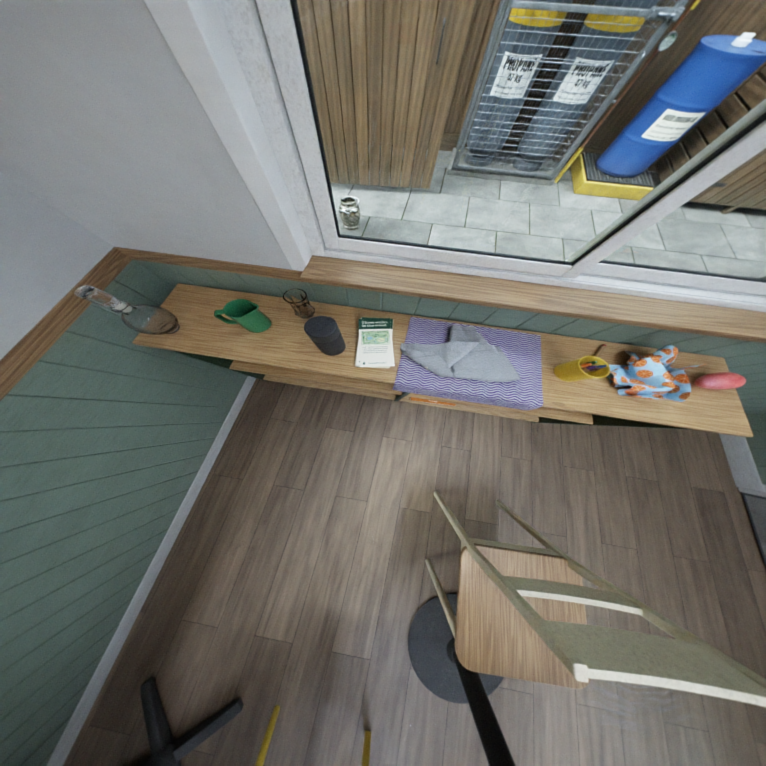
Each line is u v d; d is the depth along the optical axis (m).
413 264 0.542
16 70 0.267
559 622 0.444
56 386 0.560
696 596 1.040
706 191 1.957
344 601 1.018
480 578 0.712
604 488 1.208
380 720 0.883
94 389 0.636
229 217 0.439
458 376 0.602
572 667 0.361
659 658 0.392
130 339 0.691
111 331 0.640
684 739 0.874
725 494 1.204
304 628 0.982
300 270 0.568
